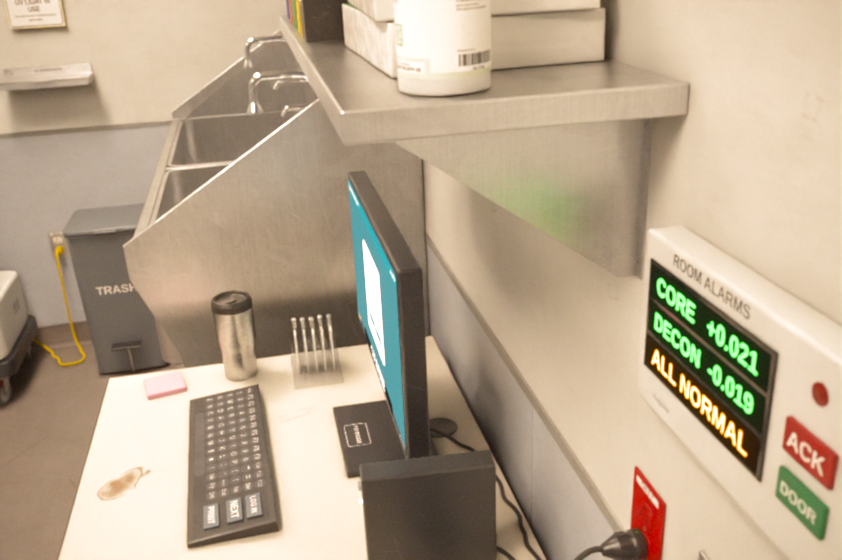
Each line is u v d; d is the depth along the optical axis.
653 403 0.775
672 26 0.729
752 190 0.639
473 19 0.679
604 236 0.835
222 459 1.436
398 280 1.112
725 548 0.745
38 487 2.675
